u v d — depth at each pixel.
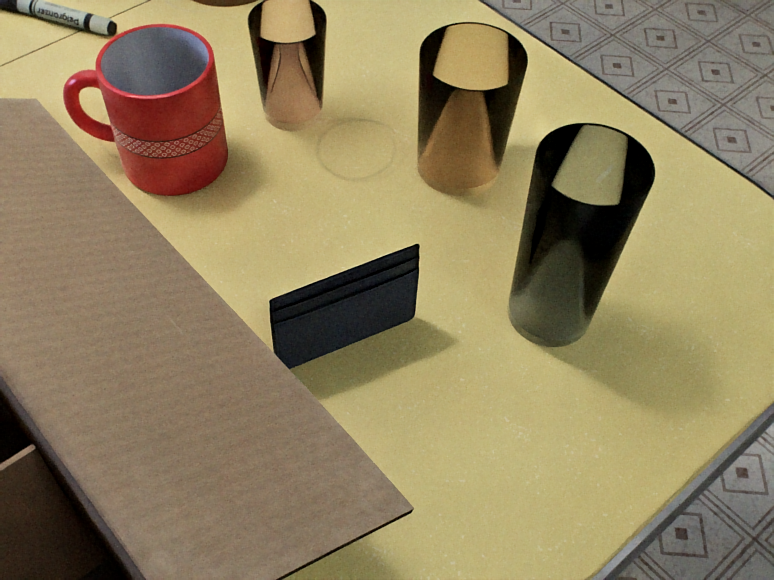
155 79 0.662
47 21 0.778
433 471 0.531
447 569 0.496
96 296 0.422
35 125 0.526
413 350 0.582
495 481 0.528
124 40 0.623
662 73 1.936
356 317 0.559
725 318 0.603
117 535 0.321
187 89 0.588
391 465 0.533
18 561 0.428
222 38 0.770
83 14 0.761
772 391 0.570
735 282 0.622
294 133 0.701
